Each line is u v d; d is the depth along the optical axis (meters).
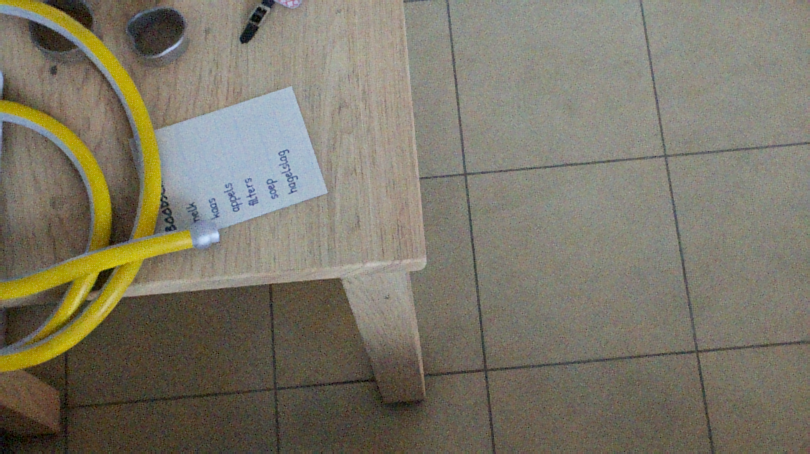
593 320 1.756
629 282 1.772
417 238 1.018
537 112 1.862
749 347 1.735
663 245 1.787
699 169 1.822
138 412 1.741
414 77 1.888
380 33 1.079
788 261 1.772
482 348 1.750
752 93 1.857
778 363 1.726
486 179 1.831
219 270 1.016
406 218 1.024
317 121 1.055
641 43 1.891
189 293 1.794
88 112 1.067
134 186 1.043
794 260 1.772
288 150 1.046
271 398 1.740
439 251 1.798
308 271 1.015
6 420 1.619
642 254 1.784
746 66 1.872
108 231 1.015
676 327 1.748
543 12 1.914
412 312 1.281
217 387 1.748
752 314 1.750
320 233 1.023
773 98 1.853
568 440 1.704
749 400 1.711
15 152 1.057
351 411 1.729
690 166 1.824
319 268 1.014
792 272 1.767
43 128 1.034
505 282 1.779
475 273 1.786
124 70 1.049
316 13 1.088
